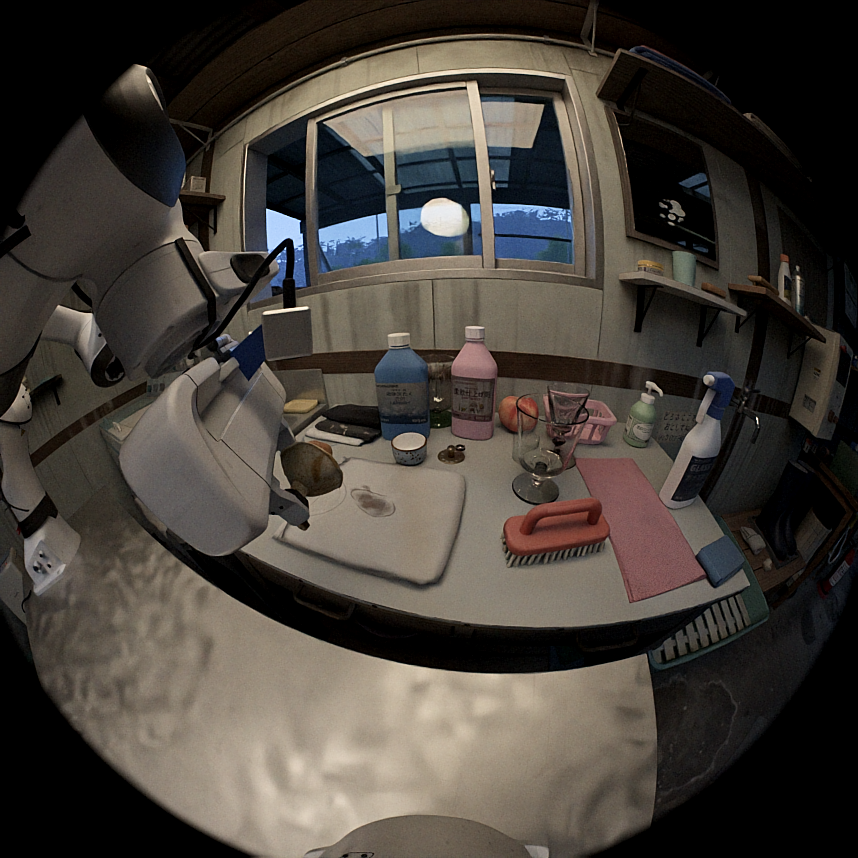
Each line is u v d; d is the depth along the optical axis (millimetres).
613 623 186
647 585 208
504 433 589
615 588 224
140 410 737
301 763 70
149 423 62
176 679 99
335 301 654
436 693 149
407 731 115
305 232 2230
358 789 56
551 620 212
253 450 121
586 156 310
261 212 623
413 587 273
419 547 306
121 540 239
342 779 64
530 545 268
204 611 192
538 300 535
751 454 459
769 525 350
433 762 86
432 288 588
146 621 142
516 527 296
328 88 288
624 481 392
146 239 57
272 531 346
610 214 374
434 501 389
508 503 390
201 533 76
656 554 243
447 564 300
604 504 351
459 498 387
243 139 390
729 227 214
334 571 292
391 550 305
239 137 382
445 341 641
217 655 148
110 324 61
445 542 313
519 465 476
